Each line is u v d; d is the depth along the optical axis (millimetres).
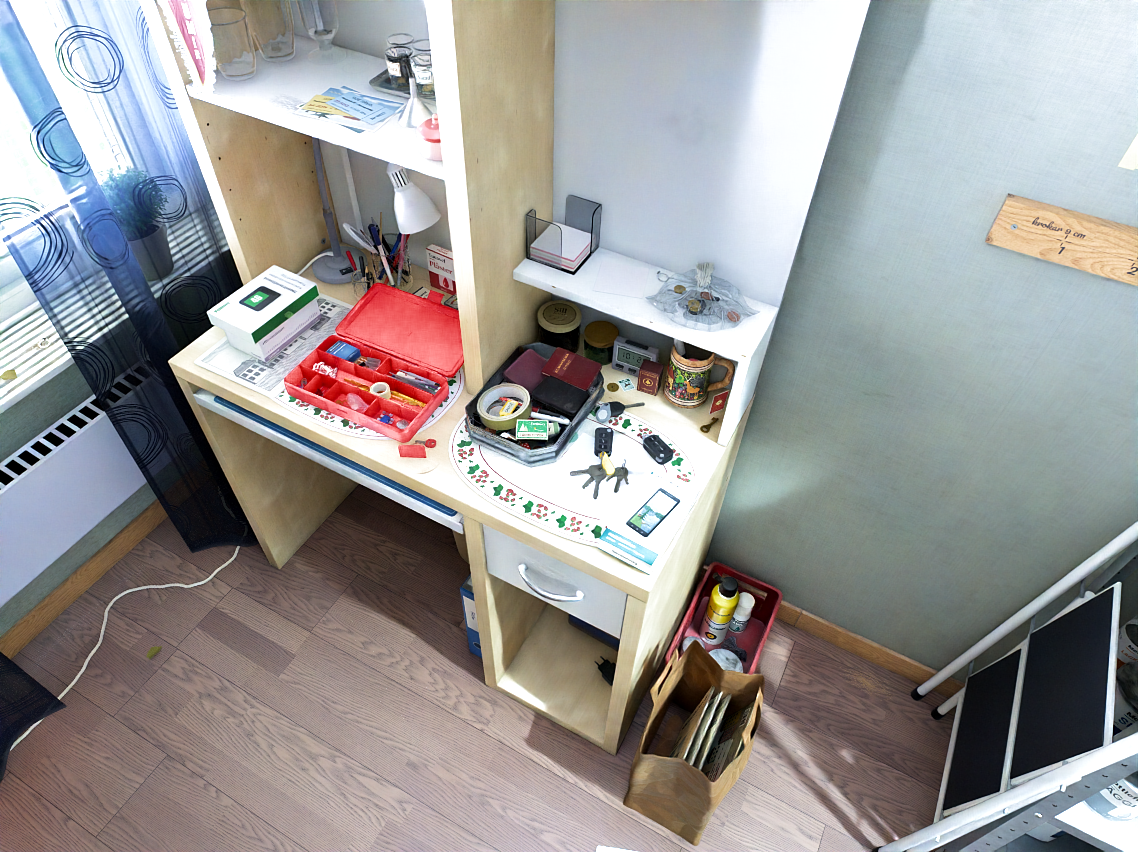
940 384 1315
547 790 1703
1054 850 1571
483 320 1325
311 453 1449
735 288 1325
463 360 1459
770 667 1911
